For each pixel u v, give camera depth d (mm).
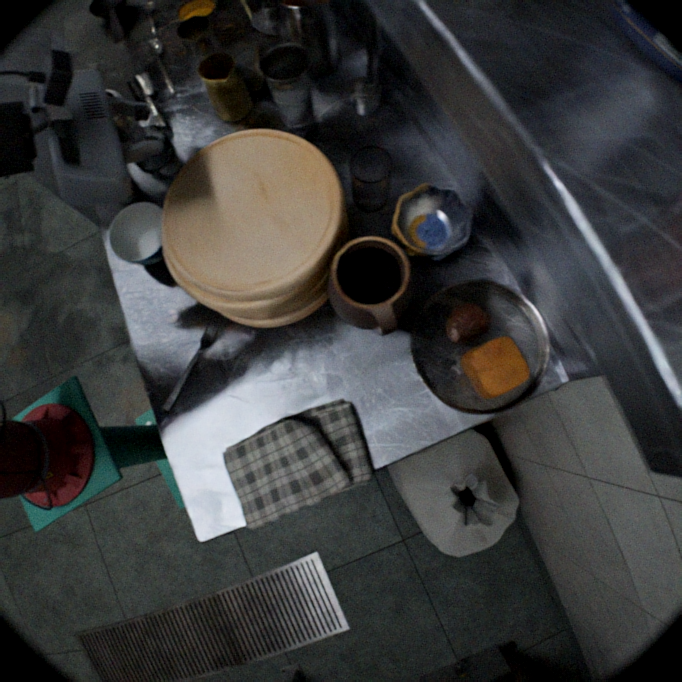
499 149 120
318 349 618
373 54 562
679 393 90
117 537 1392
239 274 494
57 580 1369
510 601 1251
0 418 1525
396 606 1278
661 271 96
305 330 626
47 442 649
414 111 681
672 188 101
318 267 501
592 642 968
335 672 1242
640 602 623
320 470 529
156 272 668
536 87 110
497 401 581
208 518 577
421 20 125
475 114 124
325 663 1251
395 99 705
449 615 1258
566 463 753
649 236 98
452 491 838
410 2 125
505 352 541
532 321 600
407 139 685
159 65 772
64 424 710
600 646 909
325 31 637
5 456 531
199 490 587
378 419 589
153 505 1408
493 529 928
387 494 1360
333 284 489
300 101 636
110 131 404
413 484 974
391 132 690
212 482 588
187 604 1322
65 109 363
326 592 1304
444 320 612
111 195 399
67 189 373
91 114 402
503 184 128
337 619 1282
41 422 680
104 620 1327
